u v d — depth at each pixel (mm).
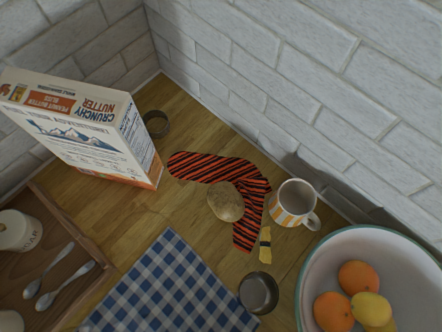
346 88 415
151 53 770
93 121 423
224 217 627
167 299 612
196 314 603
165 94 805
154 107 788
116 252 648
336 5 338
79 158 602
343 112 451
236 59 548
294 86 492
